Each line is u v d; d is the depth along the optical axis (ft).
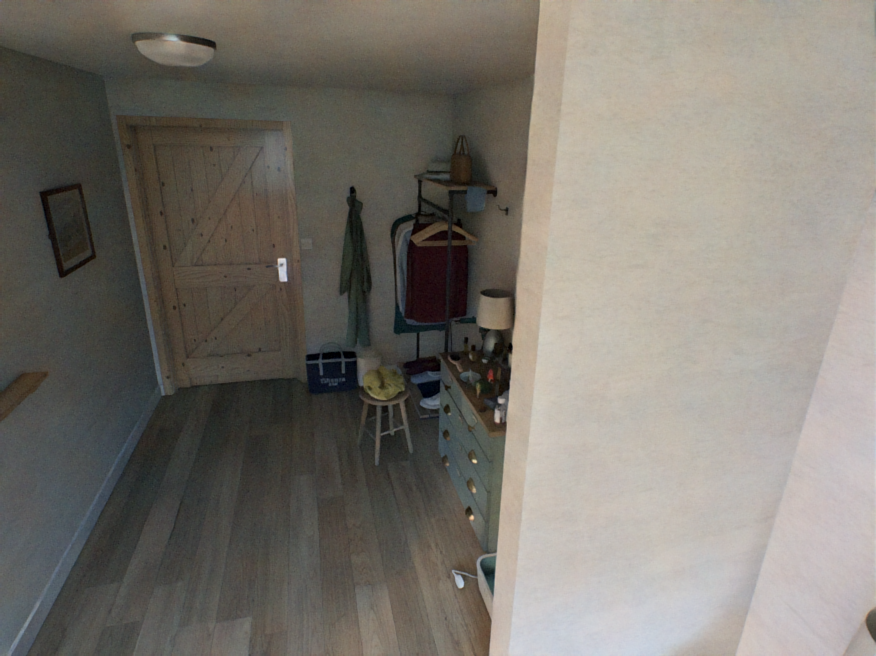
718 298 3.572
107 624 7.274
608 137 2.973
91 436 9.275
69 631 7.164
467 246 12.643
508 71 8.292
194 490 9.995
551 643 4.334
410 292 11.850
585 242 3.161
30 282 7.571
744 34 2.979
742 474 4.246
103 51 7.426
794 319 3.820
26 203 7.606
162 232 12.509
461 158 10.561
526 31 5.176
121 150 11.514
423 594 7.862
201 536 8.872
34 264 7.714
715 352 3.730
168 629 7.221
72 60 8.571
